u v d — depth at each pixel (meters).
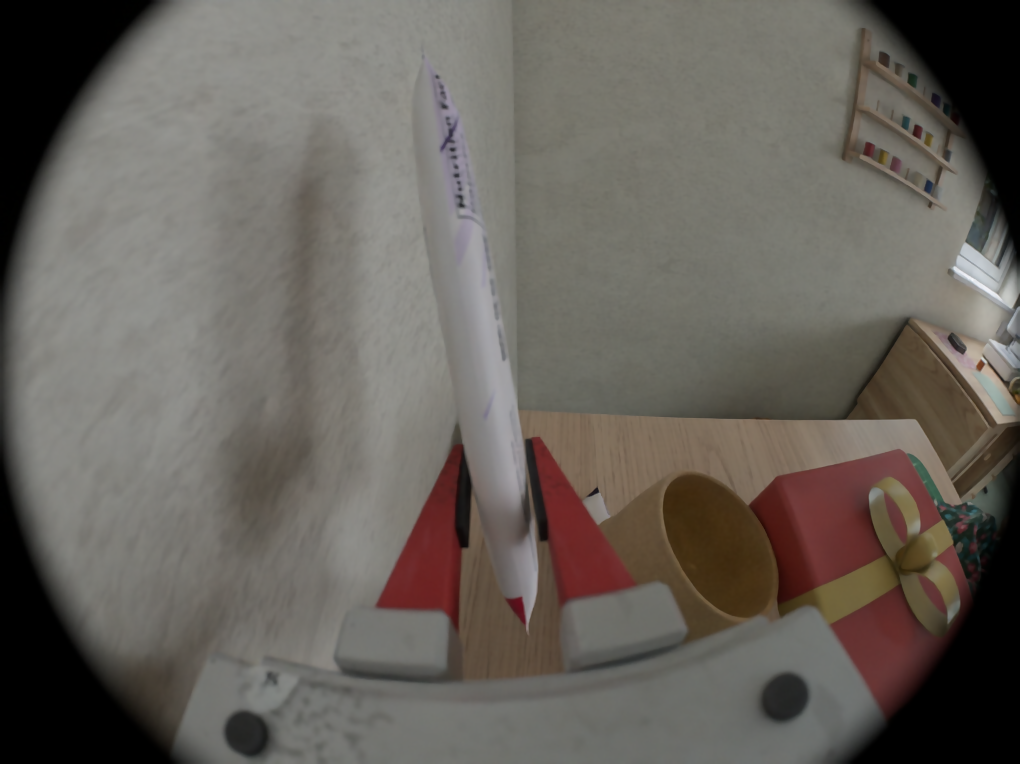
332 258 0.107
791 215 0.604
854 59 0.294
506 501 0.070
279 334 0.085
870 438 0.248
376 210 0.133
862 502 0.113
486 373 0.067
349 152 0.104
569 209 0.702
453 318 0.064
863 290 0.672
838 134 0.435
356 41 0.085
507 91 0.462
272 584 0.075
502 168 0.481
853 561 0.092
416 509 0.207
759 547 0.131
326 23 0.066
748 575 0.129
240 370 0.070
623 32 0.425
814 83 0.380
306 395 0.099
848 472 0.127
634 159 0.605
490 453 0.068
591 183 0.655
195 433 0.056
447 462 0.088
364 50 0.092
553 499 0.072
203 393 0.058
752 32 0.354
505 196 0.539
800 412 1.040
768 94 0.437
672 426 0.285
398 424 0.178
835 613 0.078
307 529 0.096
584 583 0.050
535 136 0.600
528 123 0.582
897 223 0.508
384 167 0.133
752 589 0.120
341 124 0.094
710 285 0.775
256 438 0.076
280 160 0.071
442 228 0.062
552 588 0.190
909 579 0.073
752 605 0.110
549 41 0.459
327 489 0.111
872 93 0.327
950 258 0.483
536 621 0.174
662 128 0.549
